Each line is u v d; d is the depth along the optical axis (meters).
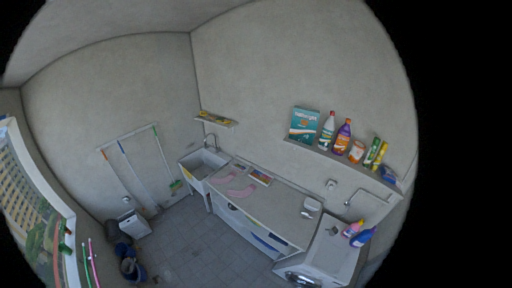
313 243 0.505
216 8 0.650
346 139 0.419
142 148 1.371
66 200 0.711
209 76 1.324
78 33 0.330
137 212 1.478
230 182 1.247
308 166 0.821
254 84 0.950
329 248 0.390
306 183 0.877
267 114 0.984
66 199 0.719
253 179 1.225
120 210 1.366
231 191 1.139
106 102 0.942
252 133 1.214
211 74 1.284
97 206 1.112
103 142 1.038
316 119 0.551
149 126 1.334
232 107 1.278
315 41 0.393
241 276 0.878
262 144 1.165
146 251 1.245
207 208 1.731
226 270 0.987
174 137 1.619
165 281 0.867
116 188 1.265
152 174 1.571
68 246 0.376
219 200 1.493
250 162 1.397
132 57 0.935
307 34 0.405
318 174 0.753
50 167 0.613
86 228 0.797
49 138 0.574
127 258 1.034
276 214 0.827
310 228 0.606
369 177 0.258
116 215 1.334
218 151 1.806
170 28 0.953
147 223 1.594
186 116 1.630
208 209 1.750
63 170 0.746
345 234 0.367
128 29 0.685
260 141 1.171
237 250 1.209
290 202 0.881
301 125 0.649
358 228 0.267
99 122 0.954
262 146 1.175
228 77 1.129
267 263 0.944
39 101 0.388
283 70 0.694
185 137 1.736
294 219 0.732
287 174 1.036
